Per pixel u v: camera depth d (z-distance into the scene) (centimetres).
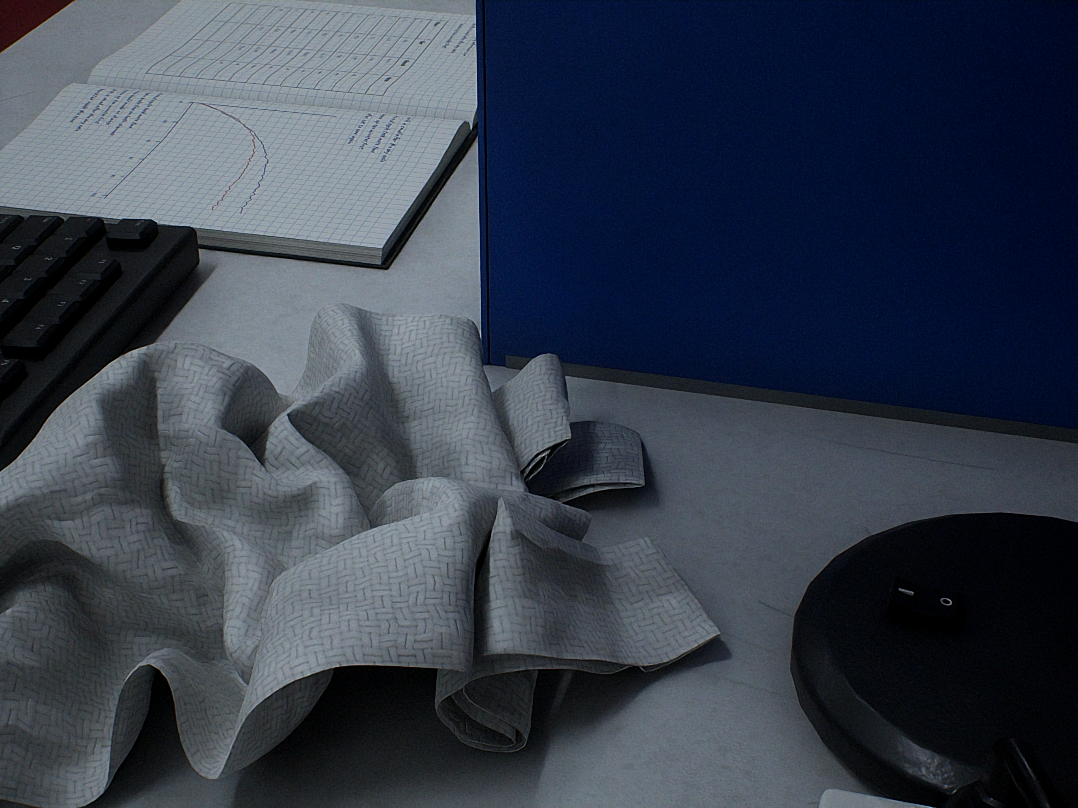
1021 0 63.2
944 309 69.7
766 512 67.2
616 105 68.8
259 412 63.3
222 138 92.8
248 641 56.4
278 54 103.0
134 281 77.5
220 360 61.8
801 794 55.0
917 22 64.5
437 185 90.0
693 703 58.5
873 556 61.2
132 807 54.6
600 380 75.0
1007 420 71.3
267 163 90.4
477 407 66.3
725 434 71.6
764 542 65.7
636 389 74.4
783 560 64.8
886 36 65.0
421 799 54.9
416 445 66.8
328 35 105.5
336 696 58.7
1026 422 71.2
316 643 52.0
